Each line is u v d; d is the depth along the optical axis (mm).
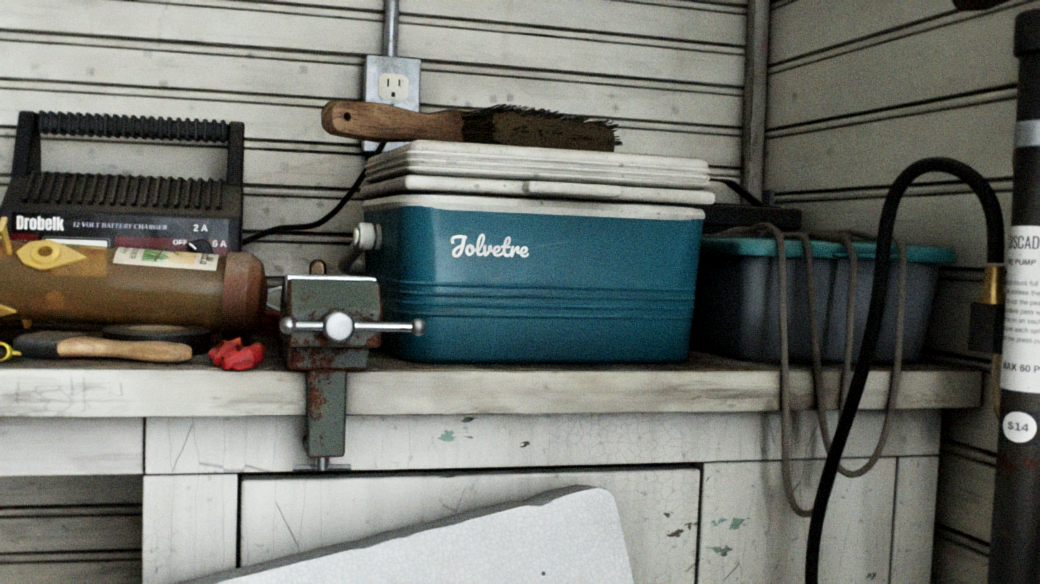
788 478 859
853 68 1117
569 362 846
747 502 899
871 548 936
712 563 893
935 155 985
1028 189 607
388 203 835
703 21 1287
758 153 1293
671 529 879
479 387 789
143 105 1116
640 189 848
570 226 831
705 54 1290
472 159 807
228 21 1134
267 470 785
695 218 866
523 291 825
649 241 853
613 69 1259
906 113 1029
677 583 884
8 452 733
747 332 901
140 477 1137
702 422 881
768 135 1288
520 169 819
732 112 1305
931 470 948
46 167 1093
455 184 800
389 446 809
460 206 800
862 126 1099
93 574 1130
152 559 766
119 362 750
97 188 993
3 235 817
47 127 1017
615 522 788
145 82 1115
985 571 907
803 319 900
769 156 1285
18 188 971
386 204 844
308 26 1158
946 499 959
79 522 1123
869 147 1087
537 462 843
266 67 1149
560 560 771
